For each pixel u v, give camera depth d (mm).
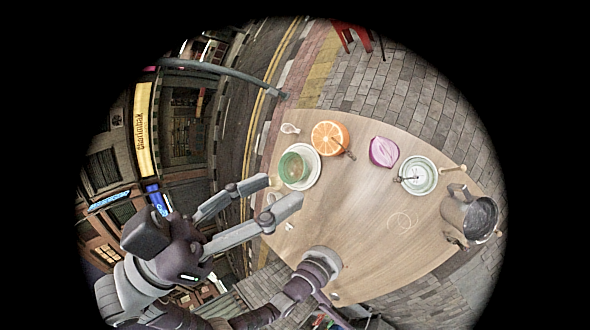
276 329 1001
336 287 425
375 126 165
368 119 166
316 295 340
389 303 835
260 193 1908
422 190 141
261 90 1021
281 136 360
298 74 606
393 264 237
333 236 363
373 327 765
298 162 345
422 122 270
